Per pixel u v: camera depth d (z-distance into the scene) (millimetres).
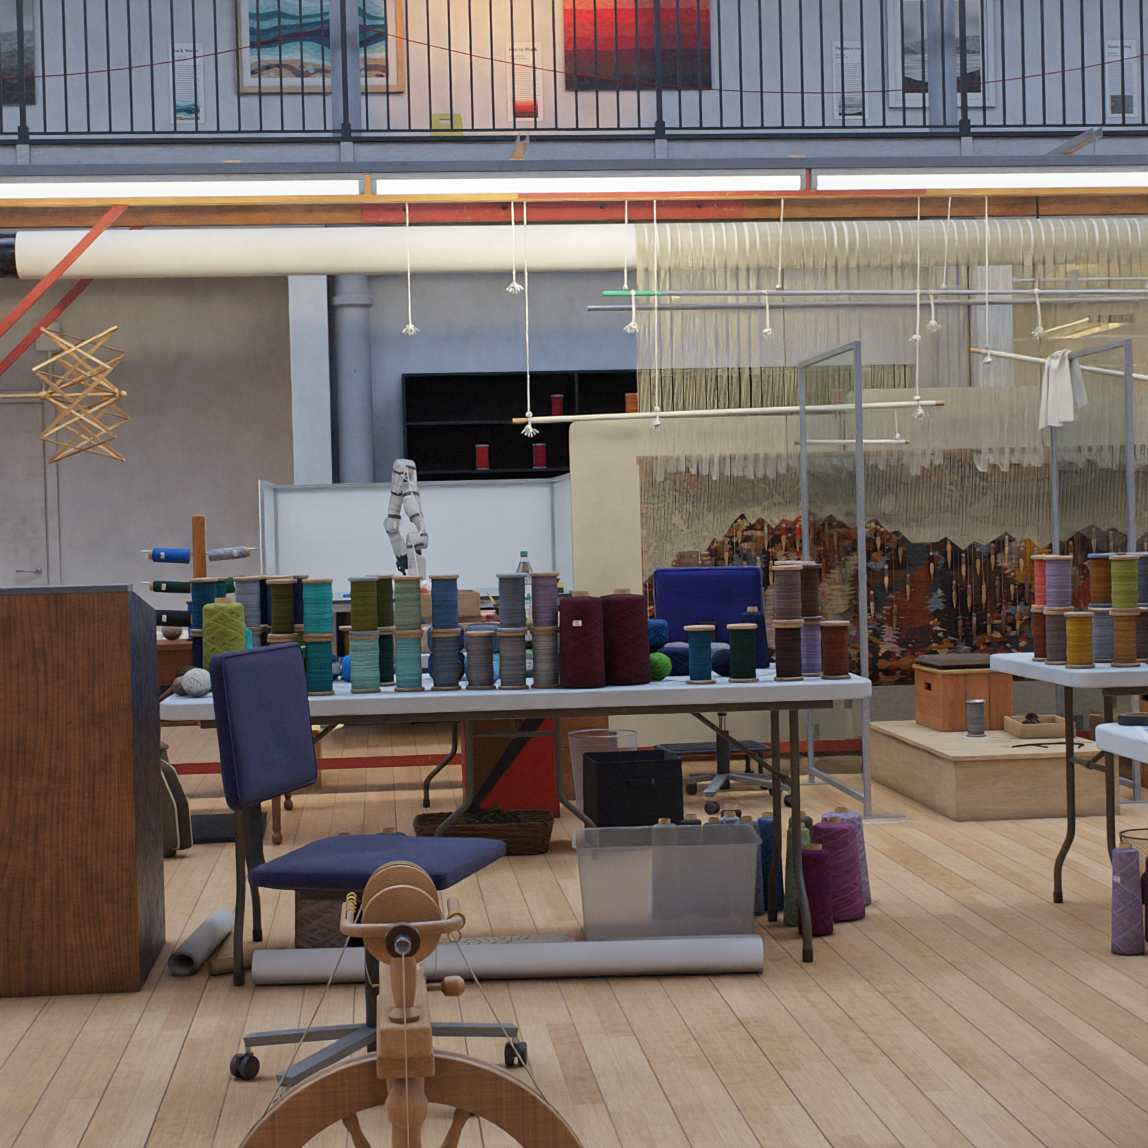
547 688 5232
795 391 12543
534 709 5199
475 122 15824
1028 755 7654
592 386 12424
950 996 4881
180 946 5401
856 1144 3750
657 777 7165
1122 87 12022
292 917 6094
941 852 6962
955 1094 4056
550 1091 4153
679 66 11772
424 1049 1888
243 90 15617
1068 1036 4481
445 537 11766
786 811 8031
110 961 5146
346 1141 3849
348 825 7959
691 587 8044
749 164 8311
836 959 5322
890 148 11880
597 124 11733
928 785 8026
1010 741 8074
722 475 9035
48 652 5118
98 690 5131
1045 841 7138
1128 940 5272
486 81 15826
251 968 5391
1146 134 12003
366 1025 4236
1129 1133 3774
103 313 13200
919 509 9123
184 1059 4480
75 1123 4013
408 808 8397
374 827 7887
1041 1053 4347
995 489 9096
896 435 8882
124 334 13215
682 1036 4568
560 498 11365
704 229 8974
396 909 1980
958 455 9138
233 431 13292
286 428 13324
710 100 15994
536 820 7419
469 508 11775
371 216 9183
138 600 5351
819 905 5614
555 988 5073
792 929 5725
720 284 12497
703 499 9032
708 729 9771
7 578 13173
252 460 13307
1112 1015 4657
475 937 5728
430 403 12333
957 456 9138
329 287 12273
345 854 4217
